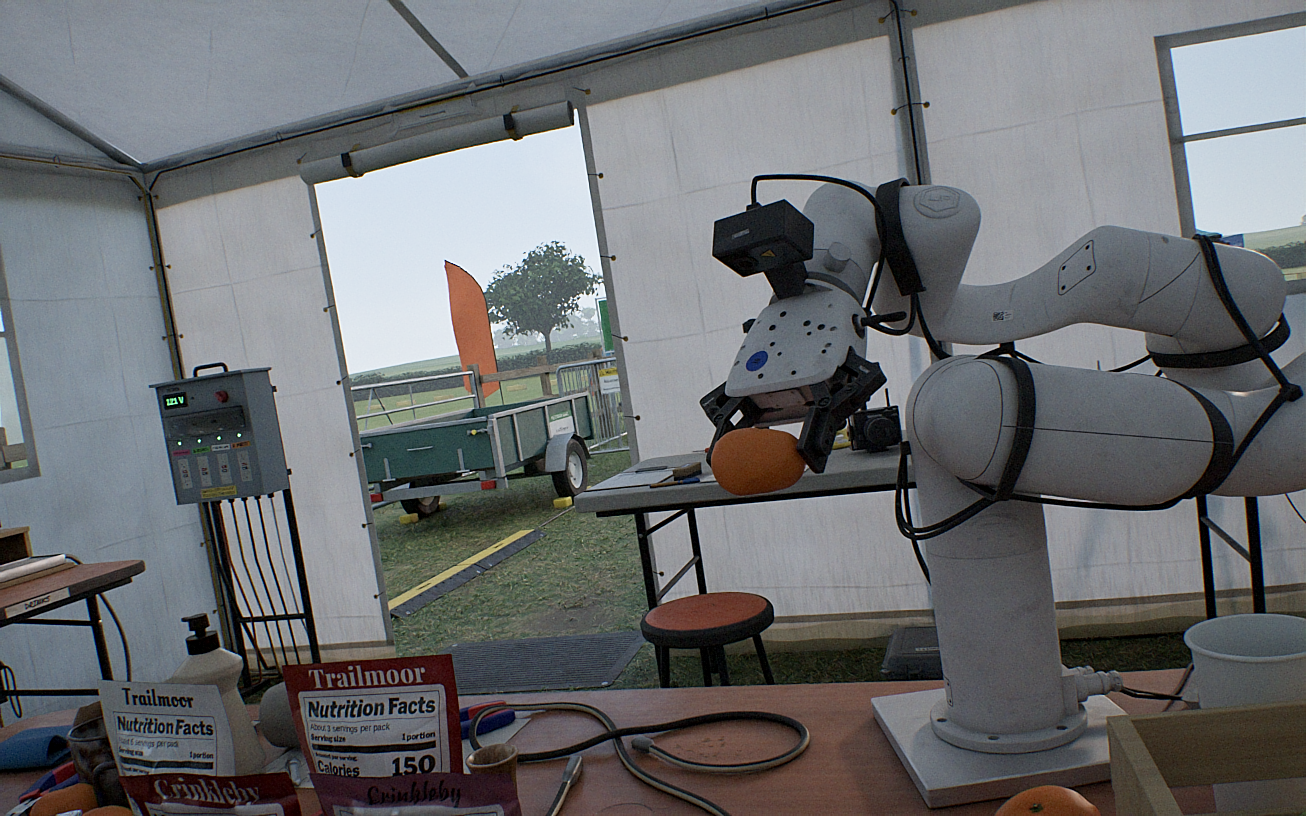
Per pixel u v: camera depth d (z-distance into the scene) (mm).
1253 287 778
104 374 3700
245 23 3213
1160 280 791
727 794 810
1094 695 851
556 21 3278
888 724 859
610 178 3407
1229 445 701
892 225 817
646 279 3414
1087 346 3012
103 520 3615
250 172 3843
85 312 3643
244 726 997
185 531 3994
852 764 830
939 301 865
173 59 3383
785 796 792
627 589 4608
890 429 2572
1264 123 2785
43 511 3370
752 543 3408
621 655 3610
